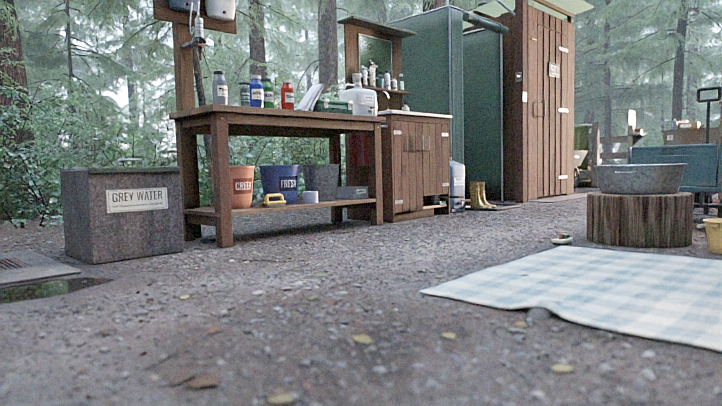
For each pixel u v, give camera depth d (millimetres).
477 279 1885
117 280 2056
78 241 2537
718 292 1622
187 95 3197
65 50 13374
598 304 1521
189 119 3015
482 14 5953
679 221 2472
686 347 1171
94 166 9578
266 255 2554
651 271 1949
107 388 1033
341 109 3409
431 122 4163
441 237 3057
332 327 1390
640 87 18526
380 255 2486
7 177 4876
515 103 5402
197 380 1053
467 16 4893
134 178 2524
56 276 2143
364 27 4266
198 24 3019
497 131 5616
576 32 21708
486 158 5735
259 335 1327
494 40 5566
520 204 5260
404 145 3928
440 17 4847
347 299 1683
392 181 3842
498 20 5684
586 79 21848
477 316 1449
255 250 2738
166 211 2646
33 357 1222
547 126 5875
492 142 5666
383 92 4191
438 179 4260
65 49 12823
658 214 2468
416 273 2057
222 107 2760
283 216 4642
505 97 5690
